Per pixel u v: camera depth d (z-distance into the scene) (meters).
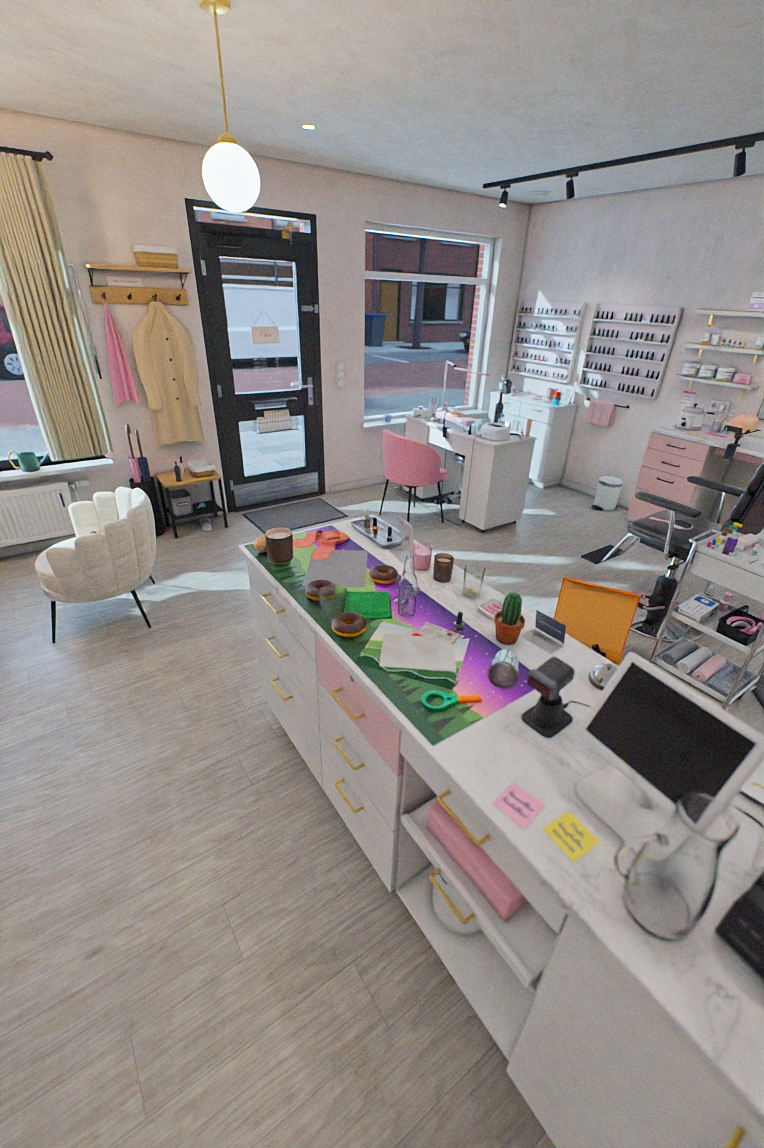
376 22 1.717
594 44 1.806
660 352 4.319
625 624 2.727
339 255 4.115
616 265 4.437
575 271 4.761
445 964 1.454
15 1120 1.218
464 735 1.162
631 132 2.732
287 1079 1.298
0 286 2.897
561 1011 0.988
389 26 1.739
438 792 1.174
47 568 2.716
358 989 1.471
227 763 2.150
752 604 3.446
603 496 4.834
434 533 4.284
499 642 1.477
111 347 3.449
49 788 2.014
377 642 1.456
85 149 3.008
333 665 1.519
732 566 2.205
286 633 1.822
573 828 0.967
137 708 2.409
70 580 2.605
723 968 0.772
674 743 0.881
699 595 2.563
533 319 5.267
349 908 1.662
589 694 1.298
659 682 0.924
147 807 1.957
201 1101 1.258
